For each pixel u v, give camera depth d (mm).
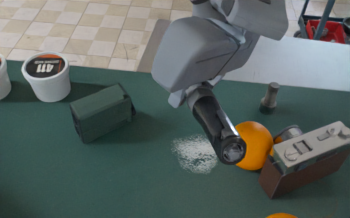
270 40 1085
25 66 615
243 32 453
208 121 377
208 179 541
